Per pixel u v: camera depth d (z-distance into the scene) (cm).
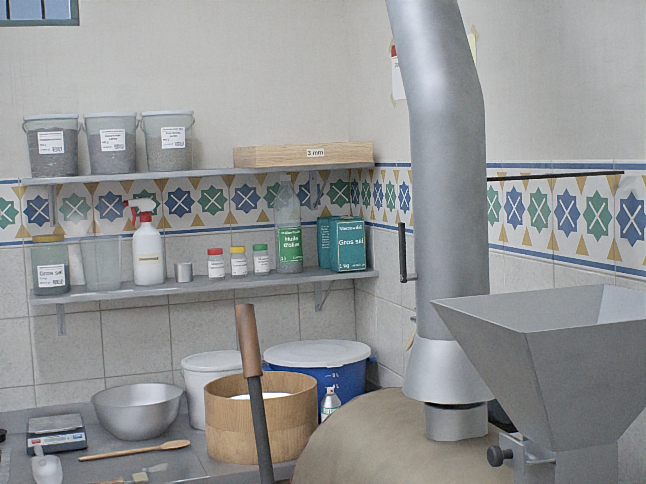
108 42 271.0
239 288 287.9
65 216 271.0
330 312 297.2
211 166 282.9
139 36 273.4
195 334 285.1
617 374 106.3
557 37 174.7
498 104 198.9
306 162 258.6
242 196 285.9
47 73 266.7
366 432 158.7
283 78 287.1
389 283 268.1
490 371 115.2
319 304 295.5
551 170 179.5
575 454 111.8
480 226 141.3
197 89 279.7
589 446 112.2
